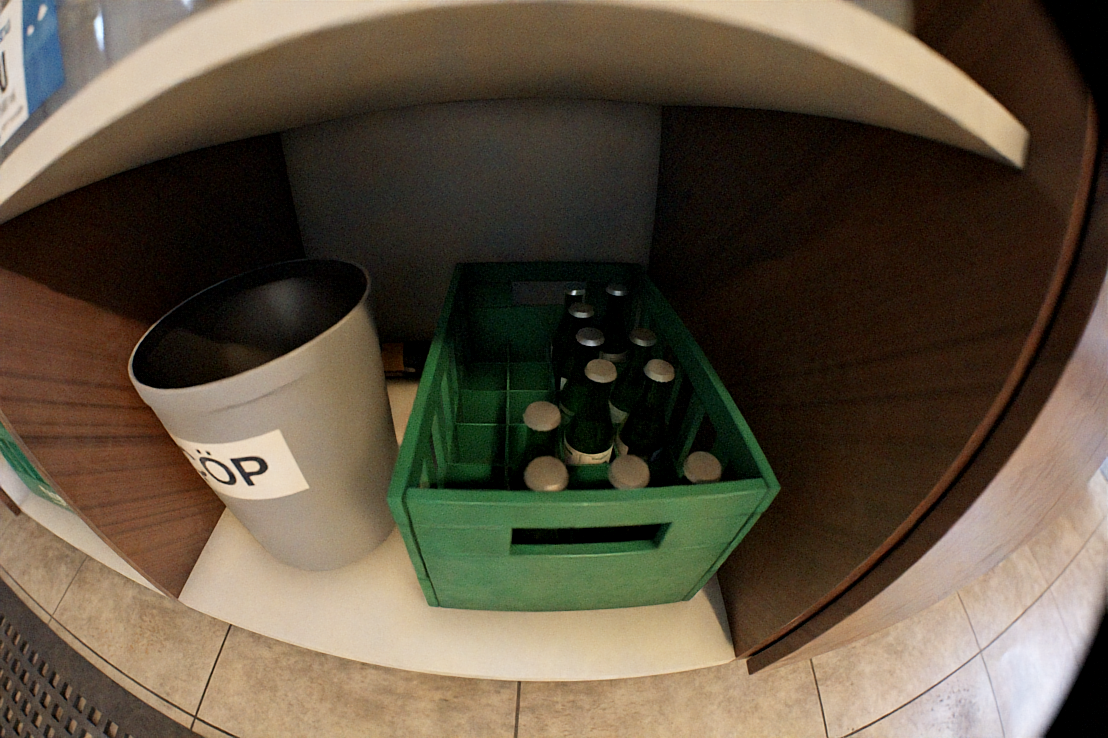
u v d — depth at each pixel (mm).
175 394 215
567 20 81
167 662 352
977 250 72
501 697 350
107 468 274
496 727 320
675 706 304
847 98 90
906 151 103
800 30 52
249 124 273
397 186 586
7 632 288
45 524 390
